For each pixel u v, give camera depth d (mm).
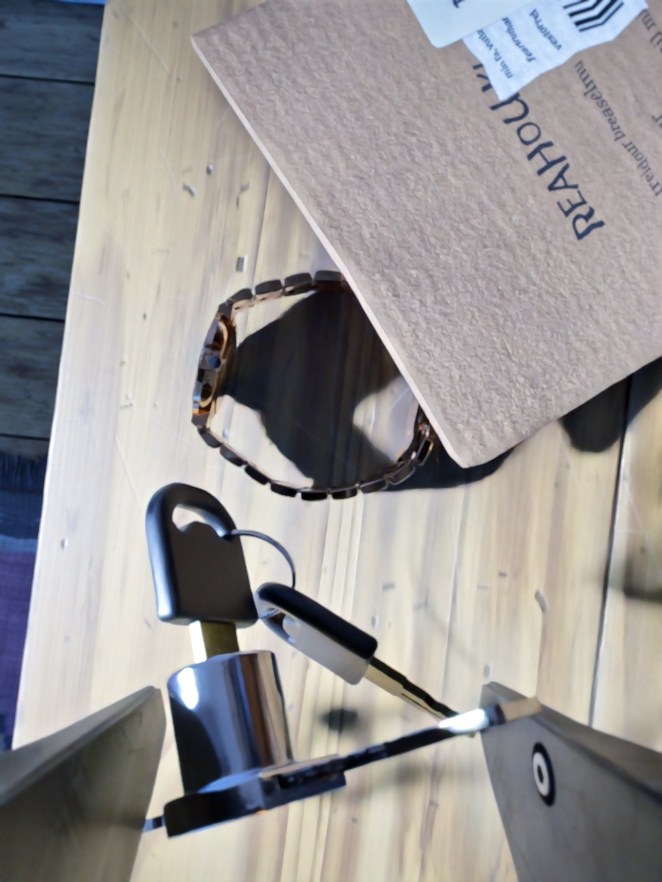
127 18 213
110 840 104
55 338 964
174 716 115
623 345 193
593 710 201
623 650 200
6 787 75
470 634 203
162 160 212
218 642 124
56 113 971
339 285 192
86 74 969
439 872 202
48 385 964
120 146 213
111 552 210
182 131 212
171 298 211
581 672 201
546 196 196
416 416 190
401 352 182
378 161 193
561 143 198
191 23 212
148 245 212
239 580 136
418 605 204
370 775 204
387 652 205
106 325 212
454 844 202
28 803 77
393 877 203
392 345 181
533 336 189
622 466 202
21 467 958
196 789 108
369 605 205
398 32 202
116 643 210
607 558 202
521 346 188
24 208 971
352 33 202
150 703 125
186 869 207
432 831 203
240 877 206
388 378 206
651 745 199
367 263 183
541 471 203
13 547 954
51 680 211
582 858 87
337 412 207
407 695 140
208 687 113
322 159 191
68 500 211
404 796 203
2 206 973
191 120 212
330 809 205
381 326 182
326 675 206
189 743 111
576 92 200
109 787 103
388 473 195
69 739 94
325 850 205
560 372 189
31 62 975
